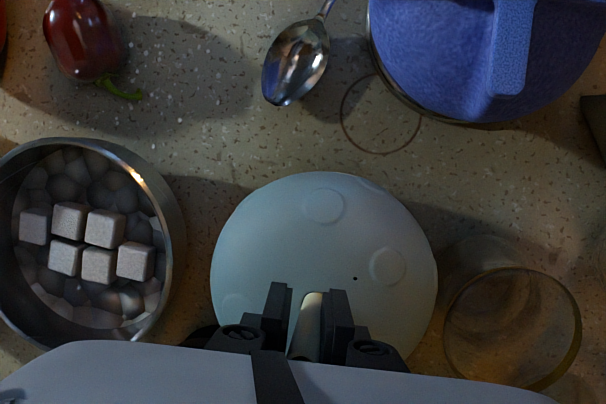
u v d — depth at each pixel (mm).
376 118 266
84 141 233
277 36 256
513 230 266
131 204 264
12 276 271
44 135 291
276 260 190
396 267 187
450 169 265
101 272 258
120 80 280
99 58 250
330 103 267
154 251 262
